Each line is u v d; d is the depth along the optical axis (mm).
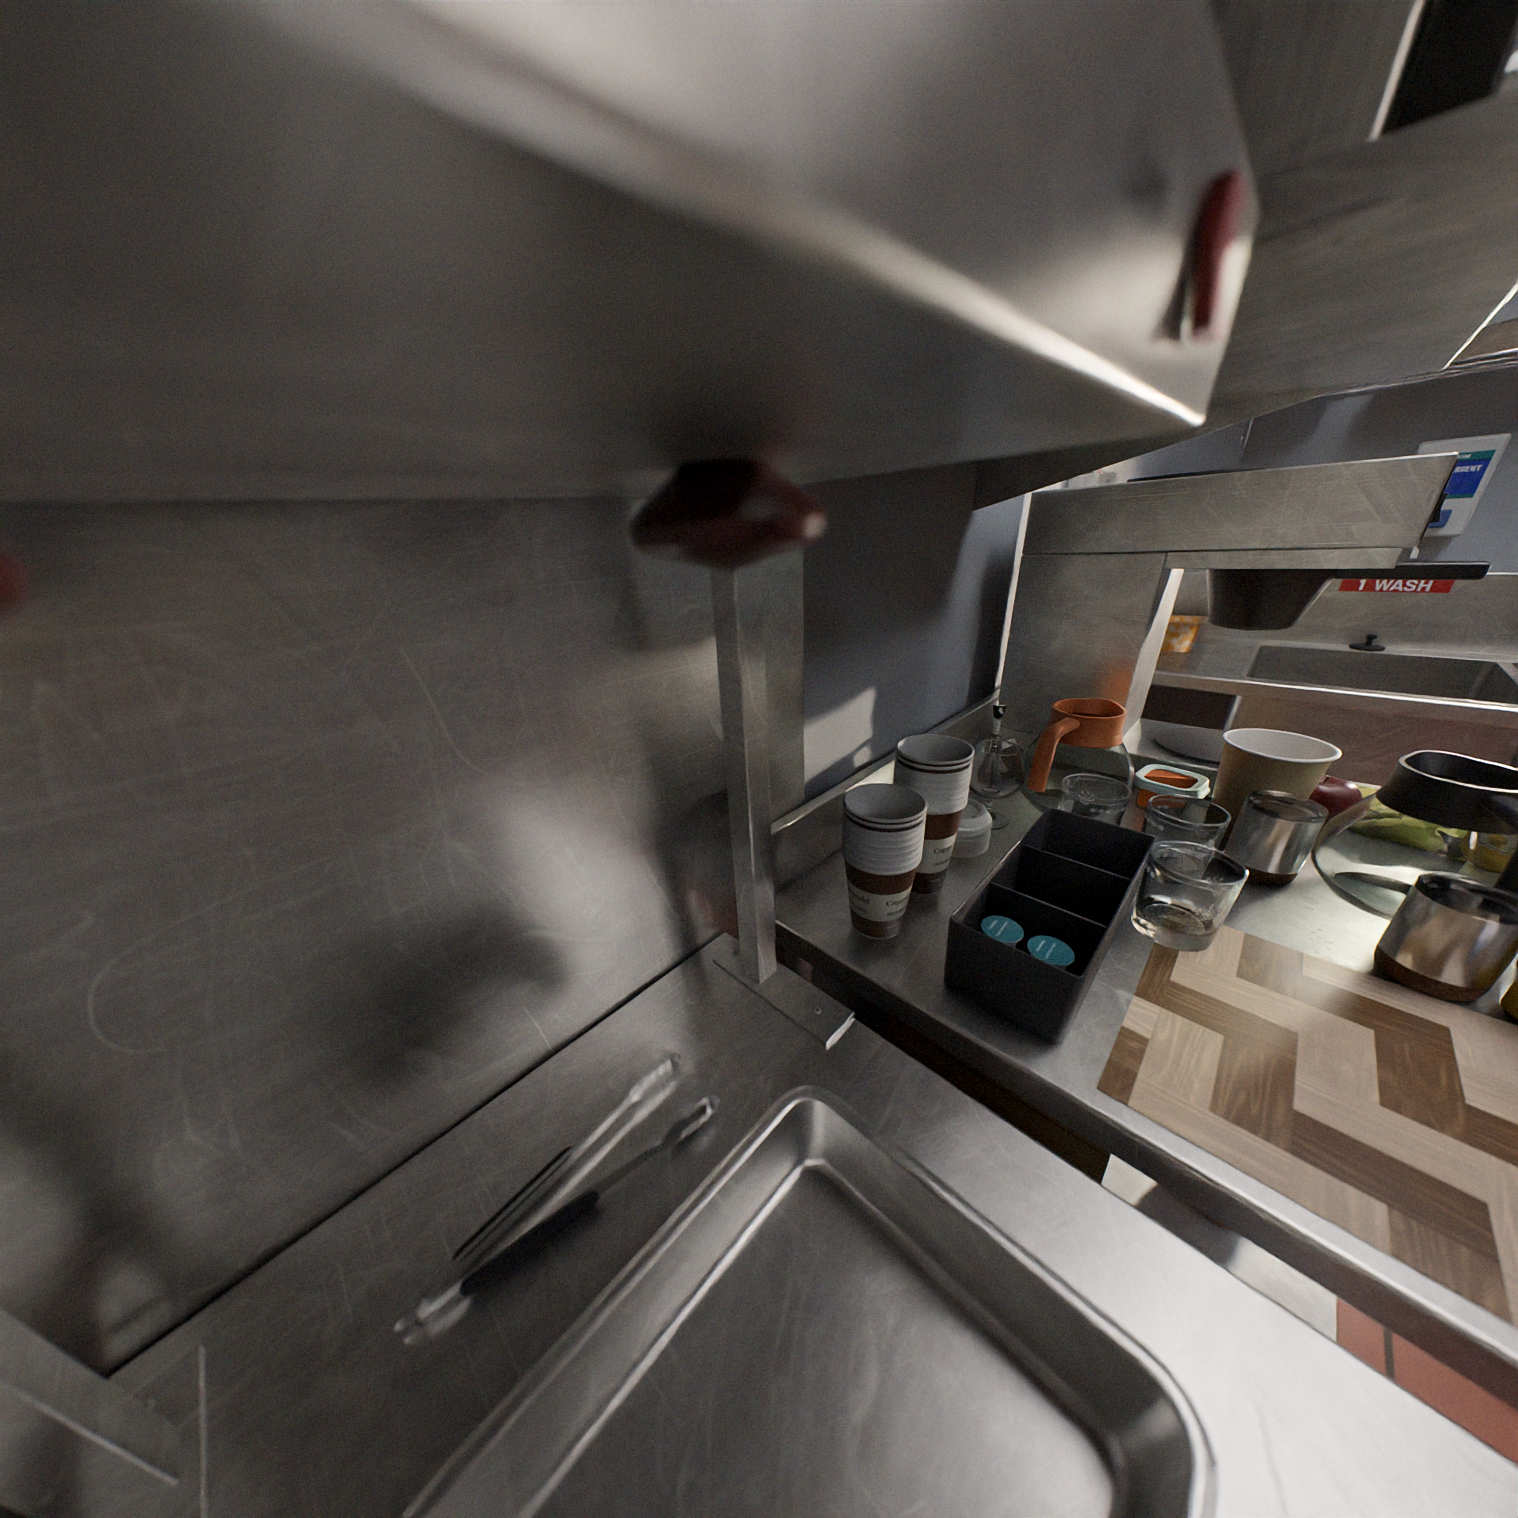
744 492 206
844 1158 402
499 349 80
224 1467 300
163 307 60
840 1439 294
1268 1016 495
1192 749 889
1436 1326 313
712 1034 539
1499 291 326
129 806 278
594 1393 304
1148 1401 269
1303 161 251
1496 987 509
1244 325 357
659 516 210
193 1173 342
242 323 65
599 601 435
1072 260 98
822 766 772
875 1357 323
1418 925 498
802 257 59
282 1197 386
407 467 181
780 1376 318
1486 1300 314
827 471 288
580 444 160
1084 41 81
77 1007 284
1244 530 720
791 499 211
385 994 398
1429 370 536
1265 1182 375
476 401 106
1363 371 520
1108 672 889
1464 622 1500
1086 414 168
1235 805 721
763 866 529
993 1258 321
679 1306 345
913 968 576
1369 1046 462
